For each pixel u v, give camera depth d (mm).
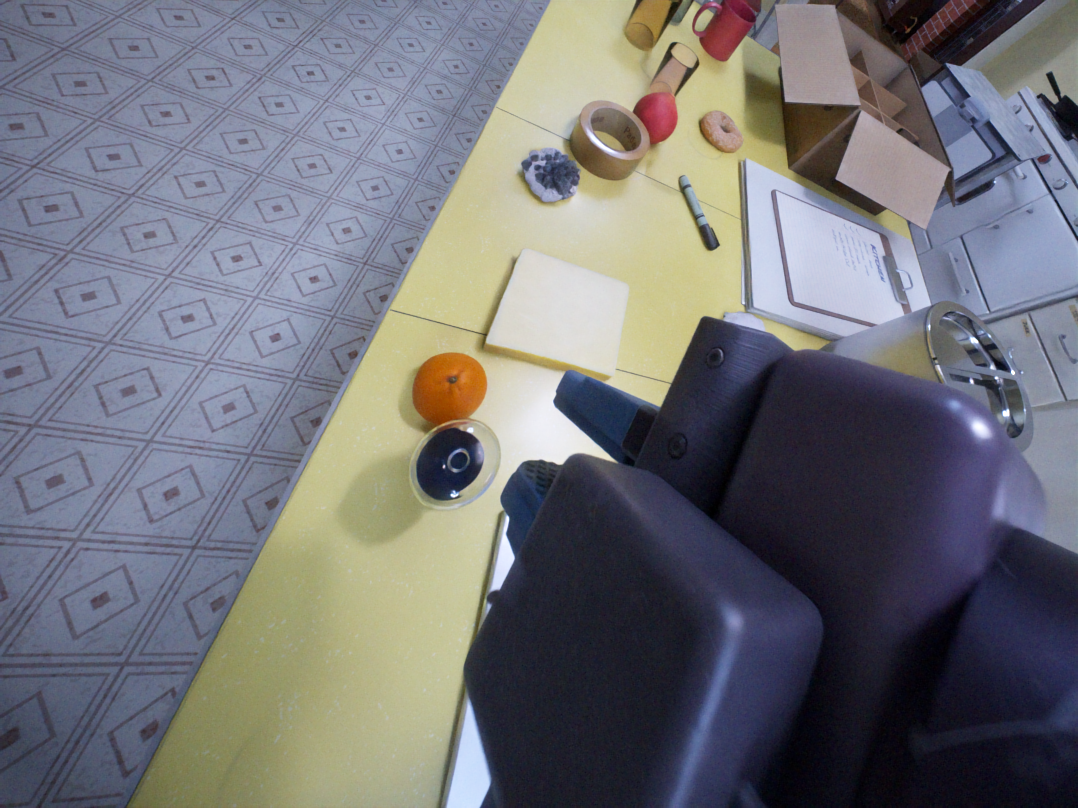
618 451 95
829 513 53
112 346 788
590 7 747
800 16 865
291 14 1273
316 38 1278
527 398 398
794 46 802
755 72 953
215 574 726
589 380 116
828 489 55
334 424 321
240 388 847
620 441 95
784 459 61
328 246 1039
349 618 280
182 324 848
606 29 740
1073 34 2465
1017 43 2714
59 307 778
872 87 879
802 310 622
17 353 730
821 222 752
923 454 50
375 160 1196
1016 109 1913
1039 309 1627
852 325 666
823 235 736
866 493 52
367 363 349
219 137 1031
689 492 69
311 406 888
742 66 935
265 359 886
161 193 926
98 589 664
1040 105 1854
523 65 598
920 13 4569
